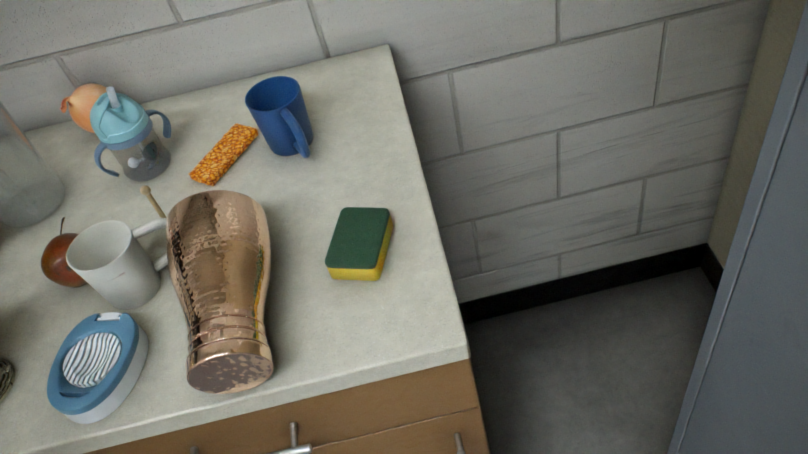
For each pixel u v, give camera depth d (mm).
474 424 938
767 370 592
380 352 750
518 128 1339
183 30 1055
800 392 544
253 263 754
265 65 1128
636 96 1334
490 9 1129
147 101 1137
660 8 1191
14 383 799
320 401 810
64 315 855
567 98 1305
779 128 481
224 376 709
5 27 1000
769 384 595
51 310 864
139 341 783
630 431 1571
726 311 654
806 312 505
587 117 1352
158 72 1101
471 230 1544
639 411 1598
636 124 1392
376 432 902
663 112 1381
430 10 1110
